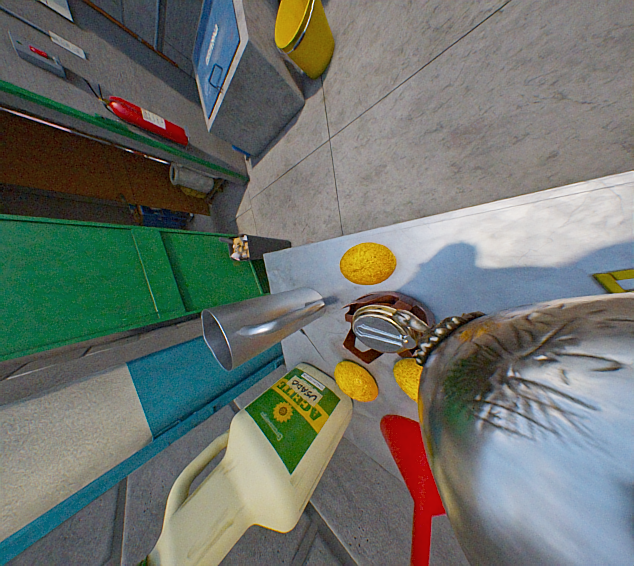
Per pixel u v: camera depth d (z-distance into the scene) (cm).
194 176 198.9
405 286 18.4
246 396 44.3
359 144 94.4
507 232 12.6
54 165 166.9
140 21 106.9
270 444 19.5
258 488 16.7
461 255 14.6
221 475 18.4
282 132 131.8
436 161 73.9
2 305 67.0
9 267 70.7
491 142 62.4
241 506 16.3
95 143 188.2
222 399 127.1
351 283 23.1
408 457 19.0
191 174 196.5
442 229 15.1
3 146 147.5
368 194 97.0
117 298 90.2
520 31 53.6
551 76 51.7
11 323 67.1
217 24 90.3
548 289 11.9
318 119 108.3
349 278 20.1
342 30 87.9
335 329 27.1
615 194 9.5
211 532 14.7
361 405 26.8
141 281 99.4
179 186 230.6
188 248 124.3
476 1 58.0
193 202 262.1
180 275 114.9
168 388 119.0
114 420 99.0
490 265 13.6
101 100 94.3
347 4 83.9
